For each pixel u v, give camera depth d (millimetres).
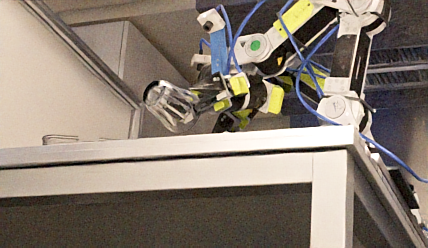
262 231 1723
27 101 2311
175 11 3717
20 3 2290
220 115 2172
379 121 4507
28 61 2321
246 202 1579
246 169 1372
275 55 1876
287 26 1860
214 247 1824
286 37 1860
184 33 3881
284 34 1857
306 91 2303
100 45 3718
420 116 4470
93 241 1808
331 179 1343
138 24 3813
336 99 1765
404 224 1685
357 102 1762
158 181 1393
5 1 2225
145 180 1397
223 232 1734
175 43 3960
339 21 1874
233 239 1773
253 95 1870
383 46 3962
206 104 1831
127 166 1410
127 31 3709
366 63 1840
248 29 3846
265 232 1728
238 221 1673
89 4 3782
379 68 4140
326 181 1343
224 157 1384
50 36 2428
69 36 2462
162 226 1709
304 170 1354
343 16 1827
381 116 4513
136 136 2841
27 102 2310
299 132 1366
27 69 2315
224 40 1857
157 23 3805
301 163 1358
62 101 2478
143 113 2883
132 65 3733
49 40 2423
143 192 1400
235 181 1369
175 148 1392
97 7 3802
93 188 1410
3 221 1708
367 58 1843
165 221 1682
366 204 1453
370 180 1473
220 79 1763
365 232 1557
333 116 1757
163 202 1587
